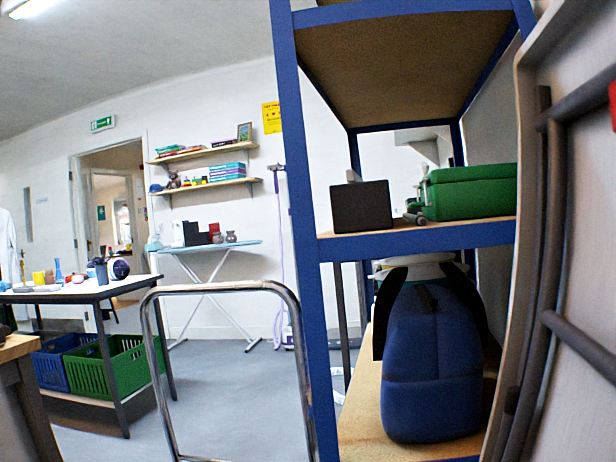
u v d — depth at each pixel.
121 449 1.765
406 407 0.647
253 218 3.774
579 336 0.290
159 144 3.940
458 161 1.504
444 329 0.635
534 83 0.463
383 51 0.799
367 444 0.691
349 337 3.290
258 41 3.297
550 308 0.382
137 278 2.316
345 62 0.854
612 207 0.283
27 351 0.662
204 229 3.881
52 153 4.269
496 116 0.982
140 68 3.428
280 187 3.707
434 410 0.642
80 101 3.904
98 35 2.587
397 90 1.100
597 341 0.291
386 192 0.667
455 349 0.629
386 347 0.678
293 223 0.622
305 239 0.620
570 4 0.276
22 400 0.648
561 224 0.376
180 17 2.629
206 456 1.730
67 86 3.396
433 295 0.784
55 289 1.982
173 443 0.927
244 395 2.482
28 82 3.014
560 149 0.371
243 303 3.841
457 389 0.635
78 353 2.114
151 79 3.767
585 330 0.320
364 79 0.984
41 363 2.195
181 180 3.906
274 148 3.699
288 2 0.604
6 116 3.659
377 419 0.786
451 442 0.642
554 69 0.402
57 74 3.057
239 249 3.819
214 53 3.419
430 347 0.638
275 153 3.700
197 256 3.912
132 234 6.509
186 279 3.951
